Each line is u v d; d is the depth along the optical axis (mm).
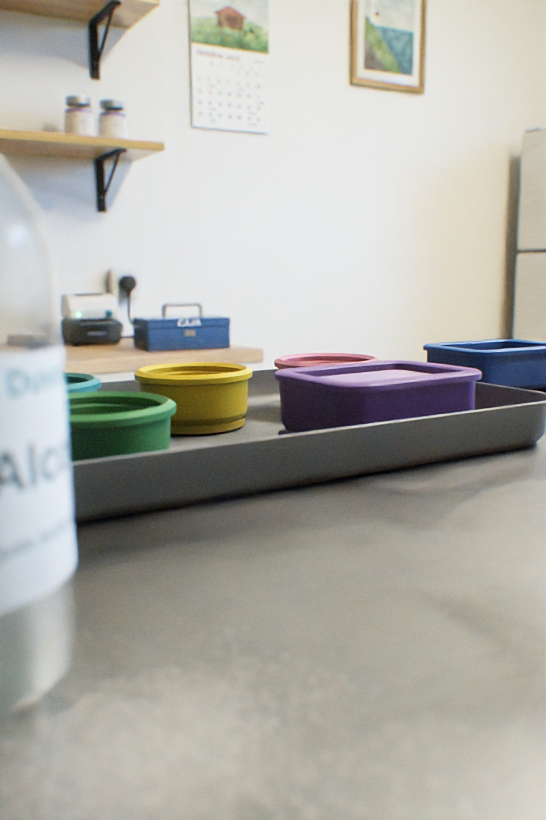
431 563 241
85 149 1893
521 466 359
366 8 2394
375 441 338
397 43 2471
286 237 2382
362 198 2502
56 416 161
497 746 147
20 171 1965
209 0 2138
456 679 172
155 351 1728
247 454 306
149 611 208
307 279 2443
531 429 389
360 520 283
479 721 156
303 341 2469
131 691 168
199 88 2161
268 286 2376
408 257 2633
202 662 181
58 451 162
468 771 140
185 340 1749
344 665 178
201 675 175
